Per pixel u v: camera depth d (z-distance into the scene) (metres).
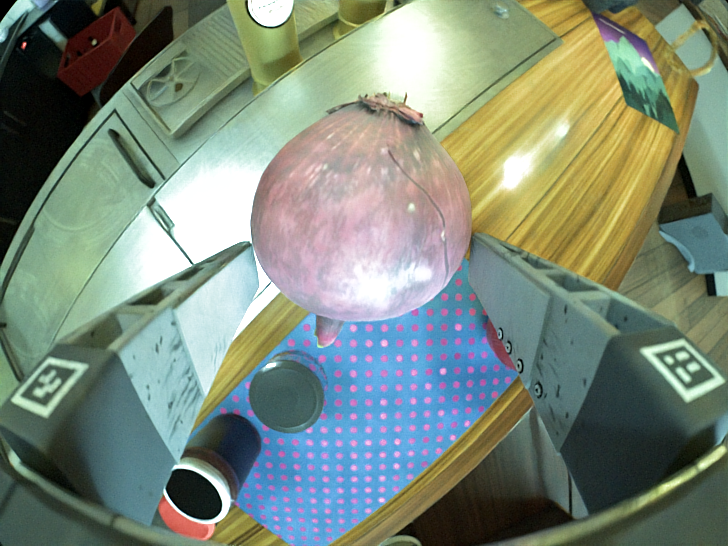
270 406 0.299
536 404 0.065
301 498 0.377
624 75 0.459
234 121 0.389
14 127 0.648
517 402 0.408
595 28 0.462
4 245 0.644
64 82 0.911
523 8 0.442
